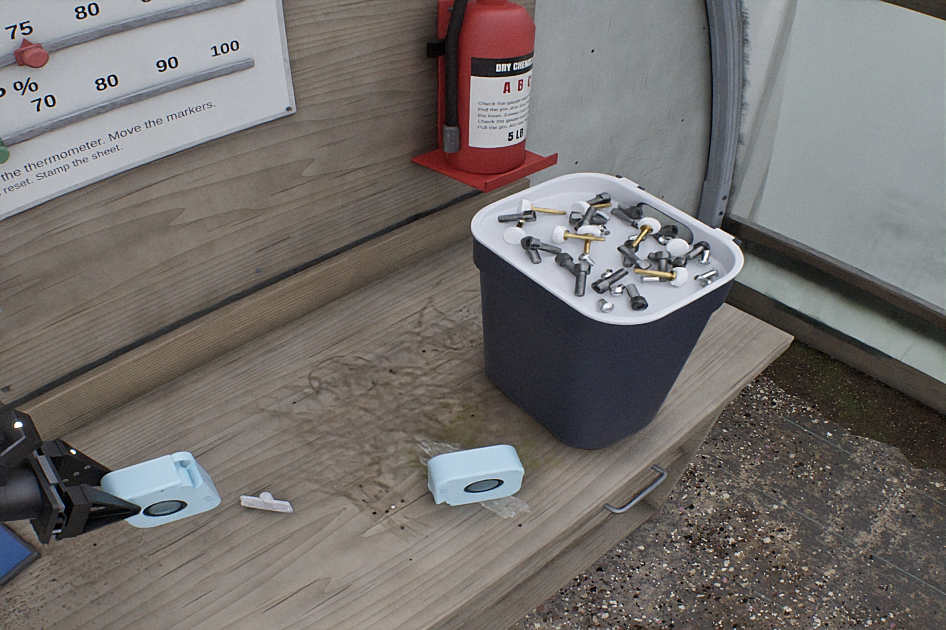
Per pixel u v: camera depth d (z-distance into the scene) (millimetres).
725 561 1652
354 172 1036
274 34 769
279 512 846
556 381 828
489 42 874
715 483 1848
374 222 1141
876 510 1759
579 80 1292
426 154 1109
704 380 1042
